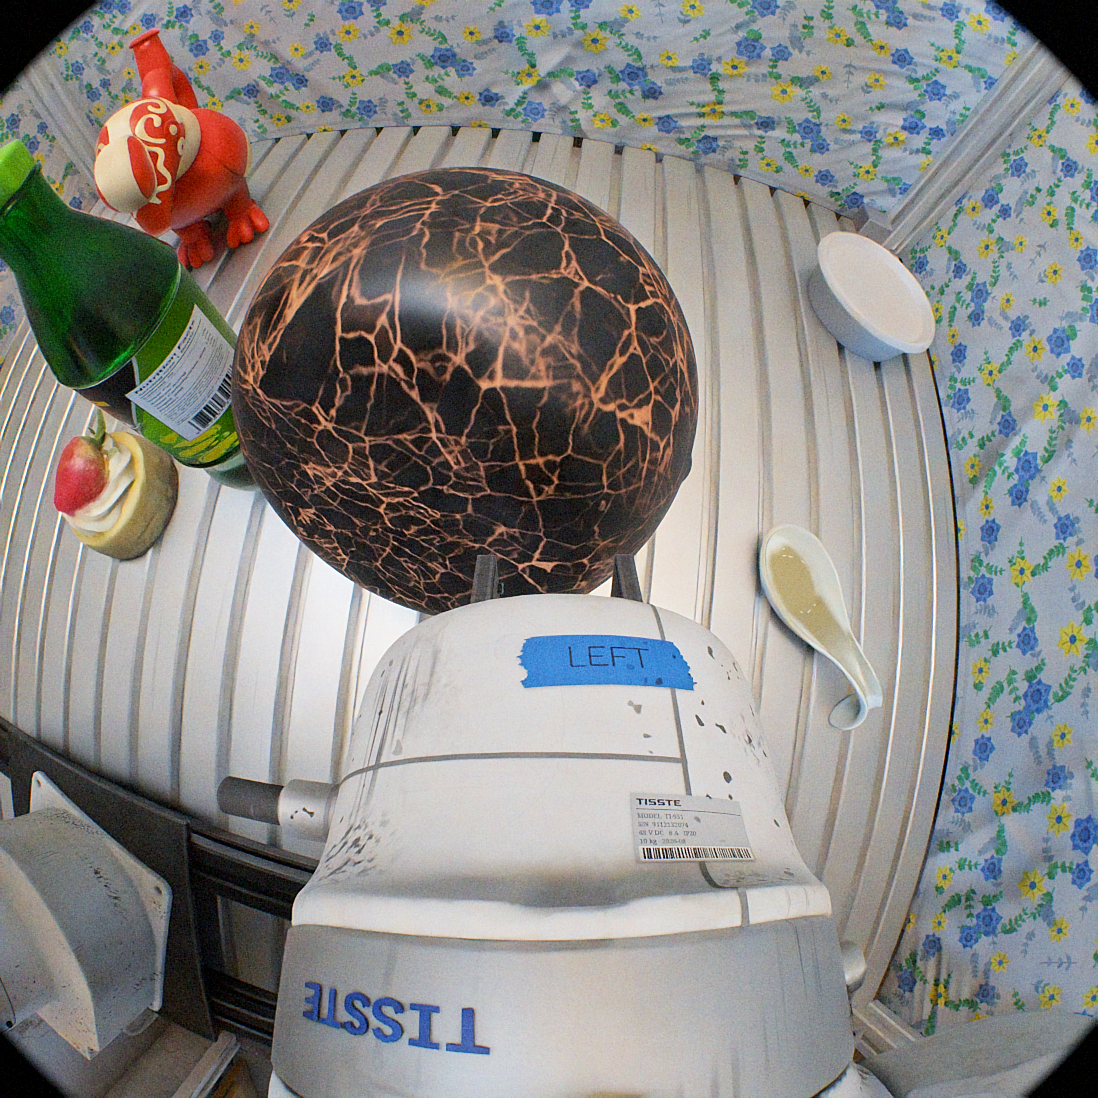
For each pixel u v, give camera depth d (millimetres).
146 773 220
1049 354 188
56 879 120
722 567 269
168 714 228
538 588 150
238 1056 801
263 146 307
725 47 208
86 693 222
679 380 127
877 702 233
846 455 290
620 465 120
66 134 183
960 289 268
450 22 210
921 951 209
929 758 260
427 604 177
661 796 53
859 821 249
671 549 268
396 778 58
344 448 127
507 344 98
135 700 232
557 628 73
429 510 136
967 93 150
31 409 253
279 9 166
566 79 265
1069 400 177
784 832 56
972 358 267
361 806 58
